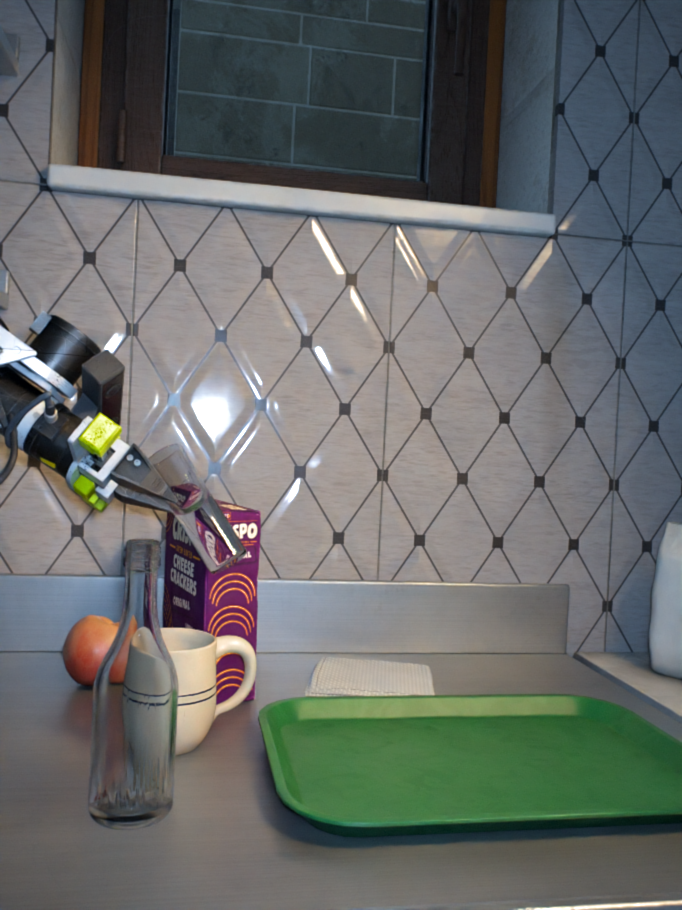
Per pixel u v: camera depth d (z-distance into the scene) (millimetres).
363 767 721
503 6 1387
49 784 667
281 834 603
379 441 1131
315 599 1105
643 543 1202
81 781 675
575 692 987
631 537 1199
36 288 1051
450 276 1143
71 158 1231
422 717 856
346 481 1125
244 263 1094
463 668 1068
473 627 1144
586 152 1173
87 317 1062
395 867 564
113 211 1064
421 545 1145
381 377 1130
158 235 1075
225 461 1096
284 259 1103
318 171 1315
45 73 1046
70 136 1212
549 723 859
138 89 1264
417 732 814
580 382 1179
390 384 1132
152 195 1056
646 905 535
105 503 813
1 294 1002
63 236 1055
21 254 1046
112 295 1067
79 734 777
